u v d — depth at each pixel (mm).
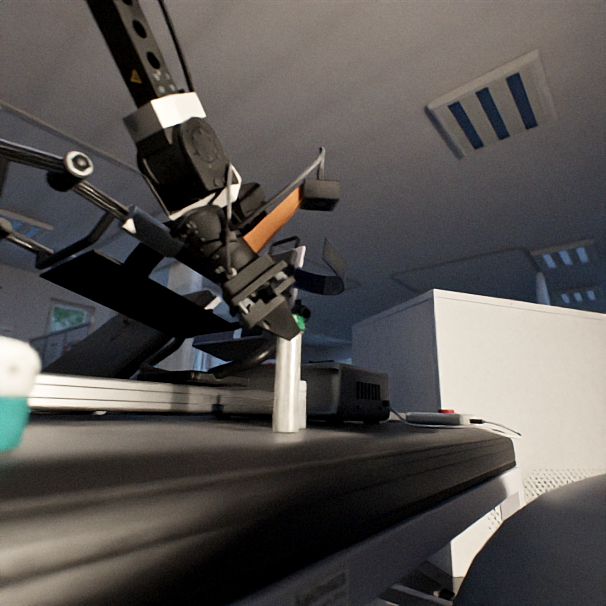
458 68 2253
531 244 4501
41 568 131
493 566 361
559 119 2609
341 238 4524
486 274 5502
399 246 4684
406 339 1360
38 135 2946
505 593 324
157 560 163
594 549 297
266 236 428
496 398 1208
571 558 302
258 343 678
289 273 807
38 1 1956
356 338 1746
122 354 1272
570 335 1375
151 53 372
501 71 2205
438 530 409
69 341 4775
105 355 1356
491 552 383
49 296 6200
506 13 1935
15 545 128
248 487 213
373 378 761
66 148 3086
